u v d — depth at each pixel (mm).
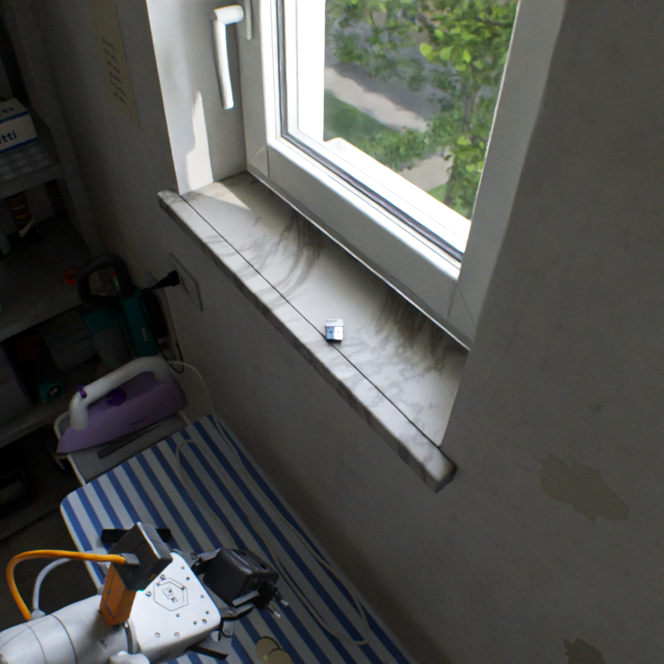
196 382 1471
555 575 531
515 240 393
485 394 499
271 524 1002
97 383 1057
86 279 1180
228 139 921
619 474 406
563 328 392
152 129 897
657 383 346
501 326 444
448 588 753
